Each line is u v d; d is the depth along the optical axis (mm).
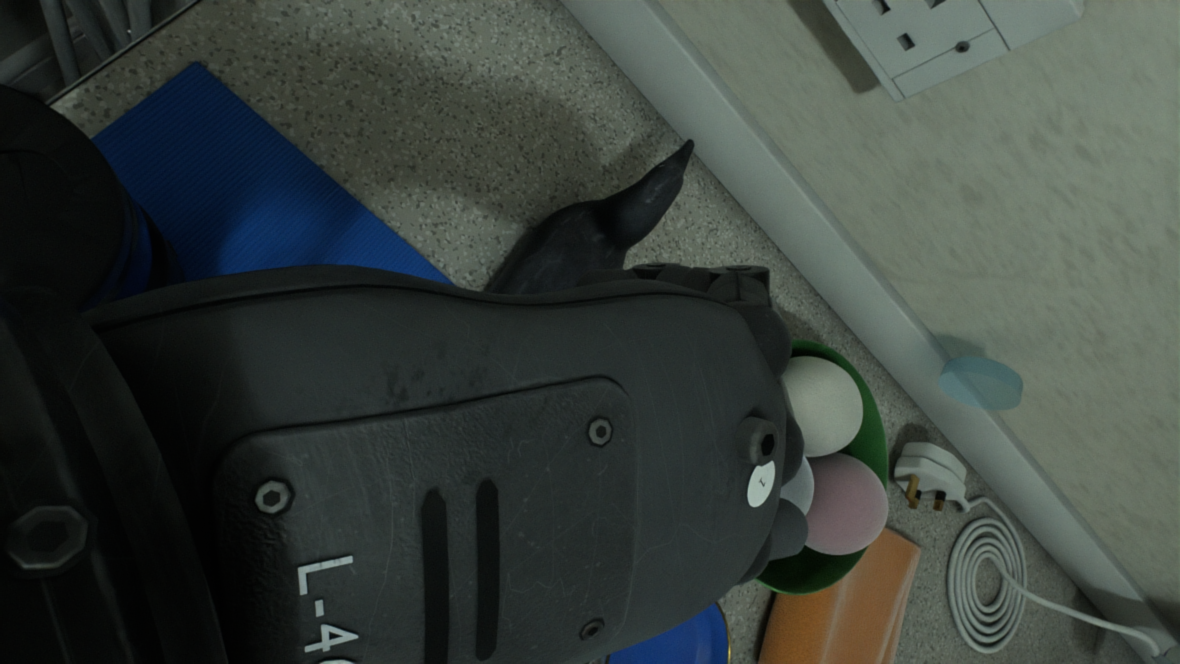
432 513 54
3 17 839
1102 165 324
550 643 67
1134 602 634
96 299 171
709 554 78
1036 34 264
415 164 368
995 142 346
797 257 502
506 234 392
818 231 465
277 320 54
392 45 369
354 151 351
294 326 54
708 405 74
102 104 296
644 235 354
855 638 487
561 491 62
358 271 63
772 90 403
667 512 71
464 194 381
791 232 482
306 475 50
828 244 470
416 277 67
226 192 315
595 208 364
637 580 72
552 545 62
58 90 1000
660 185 341
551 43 423
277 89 335
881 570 510
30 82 955
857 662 485
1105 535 591
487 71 397
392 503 53
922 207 409
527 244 366
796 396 395
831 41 354
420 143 371
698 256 466
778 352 86
